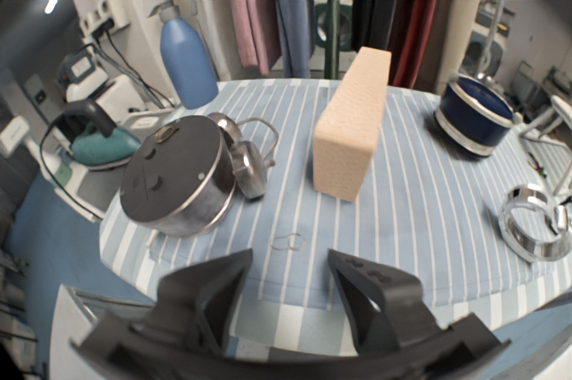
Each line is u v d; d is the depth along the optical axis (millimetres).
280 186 185
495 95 163
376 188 177
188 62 226
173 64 217
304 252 146
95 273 805
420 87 440
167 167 131
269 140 224
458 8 217
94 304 102
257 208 172
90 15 224
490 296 97
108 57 337
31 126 1230
